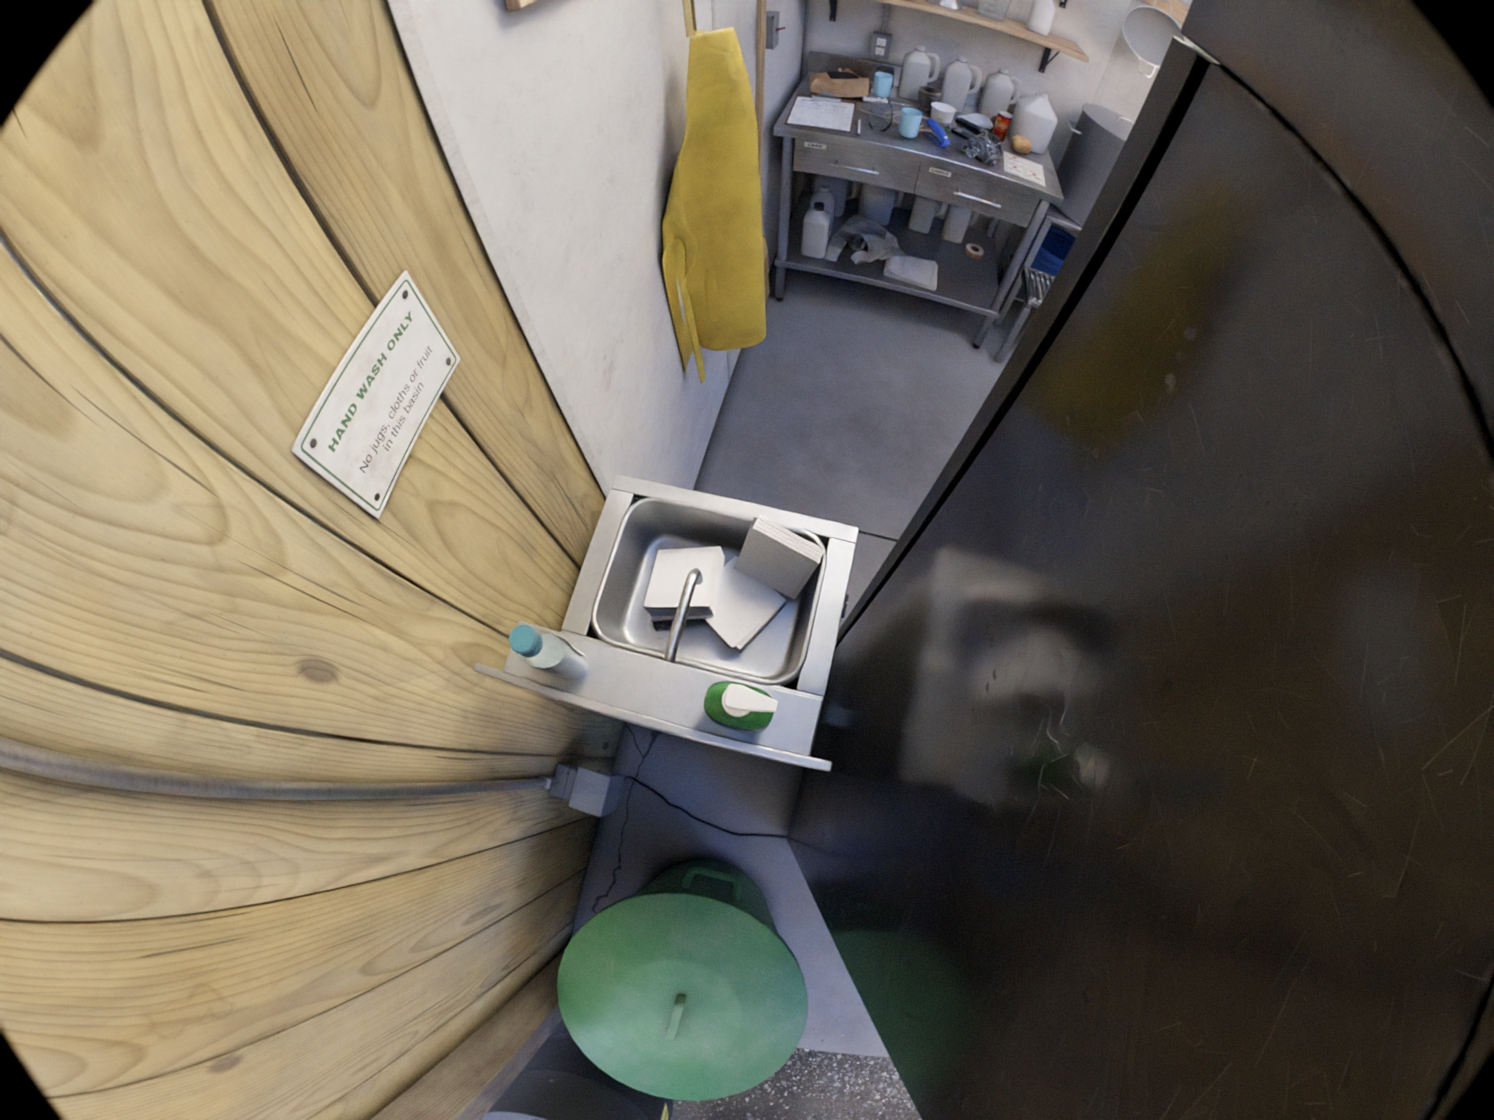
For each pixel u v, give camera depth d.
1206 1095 0.071
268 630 0.340
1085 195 1.485
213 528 0.266
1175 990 0.116
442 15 0.246
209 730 0.274
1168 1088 0.088
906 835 0.495
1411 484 0.071
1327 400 0.109
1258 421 0.149
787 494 1.964
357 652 0.467
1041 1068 0.160
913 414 2.084
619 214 0.765
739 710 0.533
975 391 2.131
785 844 1.595
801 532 0.967
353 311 0.350
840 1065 1.338
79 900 0.102
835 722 1.220
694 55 0.651
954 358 2.186
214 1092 0.149
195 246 0.171
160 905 0.187
